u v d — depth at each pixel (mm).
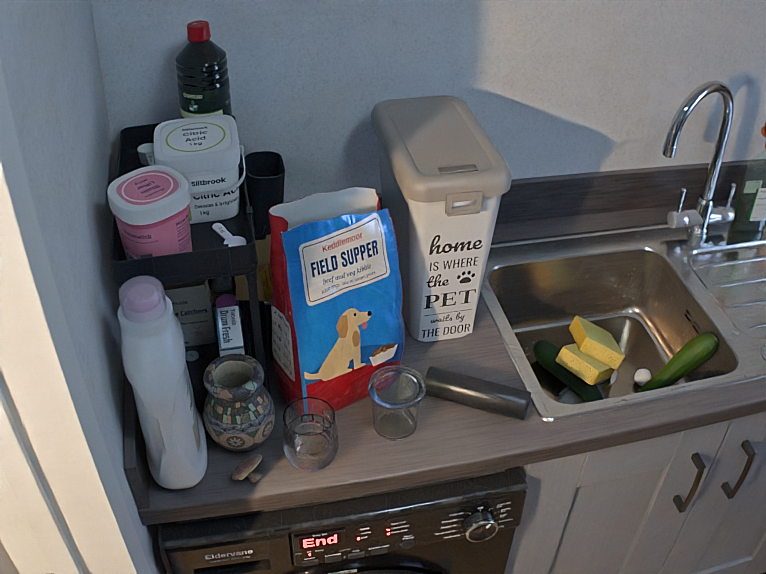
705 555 1754
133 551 977
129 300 1026
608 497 1471
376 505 1276
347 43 1436
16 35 737
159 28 1338
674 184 1782
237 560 1263
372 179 1630
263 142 1525
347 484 1227
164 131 1235
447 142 1318
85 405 832
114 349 1201
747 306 1560
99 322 1095
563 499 1417
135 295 1054
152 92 1410
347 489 1234
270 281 1523
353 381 1293
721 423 1390
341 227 1162
